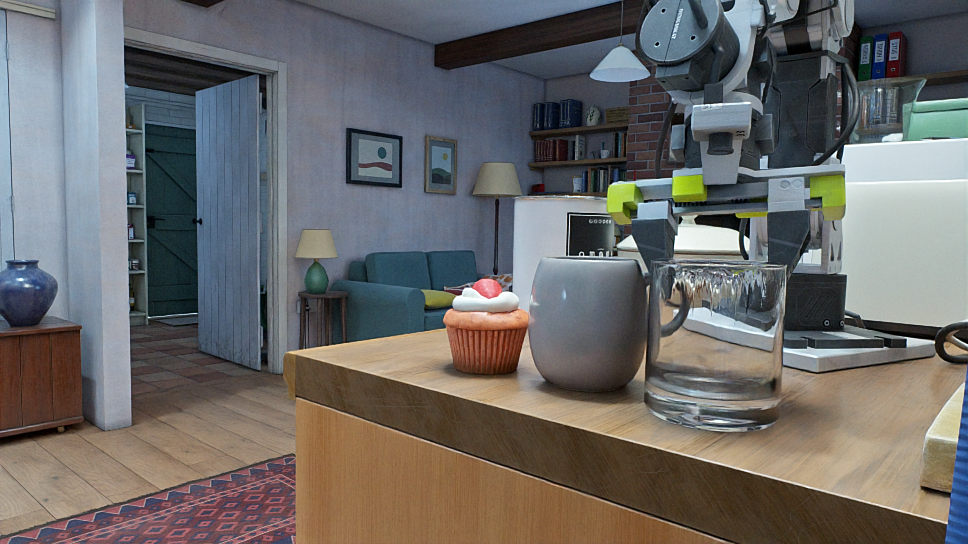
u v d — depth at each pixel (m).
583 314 0.470
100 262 3.082
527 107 6.257
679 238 0.825
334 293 4.343
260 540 2.089
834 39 0.651
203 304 4.984
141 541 2.066
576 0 4.178
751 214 0.492
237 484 2.528
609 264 0.475
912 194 0.779
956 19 4.265
